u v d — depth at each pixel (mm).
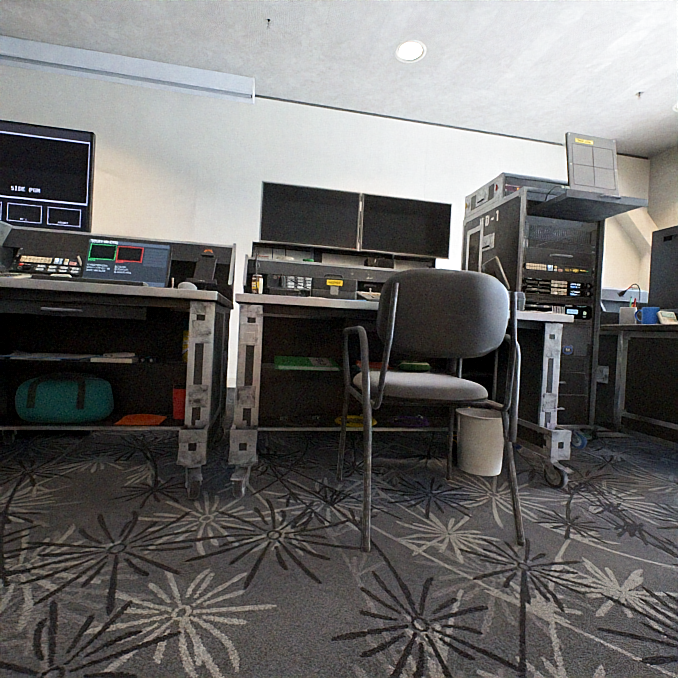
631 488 1721
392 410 2291
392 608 892
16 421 1774
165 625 808
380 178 4231
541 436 1709
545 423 1730
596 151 2071
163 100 3810
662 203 4696
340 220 2531
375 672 722
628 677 739
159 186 3816
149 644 758
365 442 1197
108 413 1862
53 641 754
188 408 1447
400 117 4260
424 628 836
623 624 879
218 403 1765
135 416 1903
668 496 1650
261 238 2438
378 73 3556
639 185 4852
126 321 2014
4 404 1902
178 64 3574
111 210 3740
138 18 3055
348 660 745
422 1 2765
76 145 2198
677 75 3385
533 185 2461
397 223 2601
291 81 3736
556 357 1730
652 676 744
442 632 828
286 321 2167
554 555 1149
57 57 3385
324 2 2816
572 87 3612
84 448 1876
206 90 3690
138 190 3782
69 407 1759
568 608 923
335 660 743
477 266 2635
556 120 4163
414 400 1260
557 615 897
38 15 3076
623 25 2883
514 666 751
